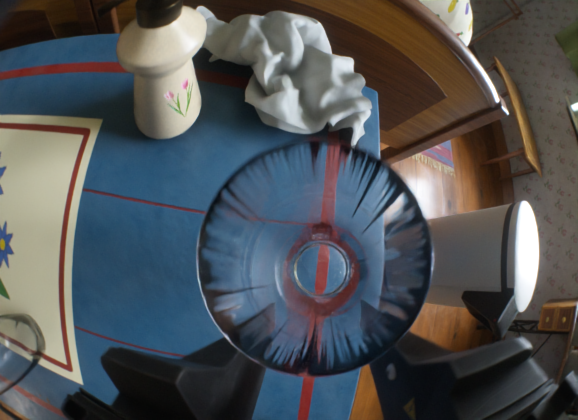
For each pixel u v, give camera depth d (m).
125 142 0.210
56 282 0.158
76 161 0.184
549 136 1.082
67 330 0.153
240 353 0.074
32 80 0.147
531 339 1.000
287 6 0.311
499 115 0.441
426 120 0.587
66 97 0.178
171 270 0.215
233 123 0.257
